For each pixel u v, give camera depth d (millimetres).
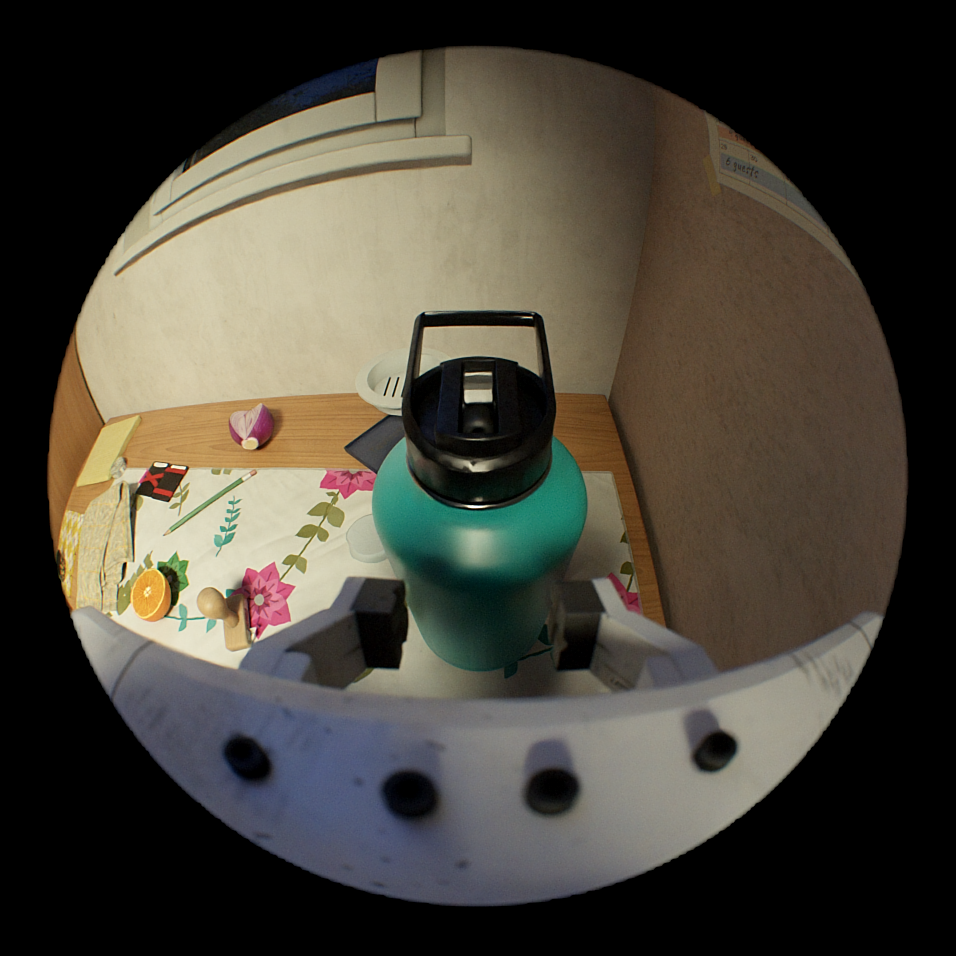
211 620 350
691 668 58
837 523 149
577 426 546
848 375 133
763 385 226
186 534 423
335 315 512
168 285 429
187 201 378
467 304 504
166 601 333
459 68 234
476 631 229
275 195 360
